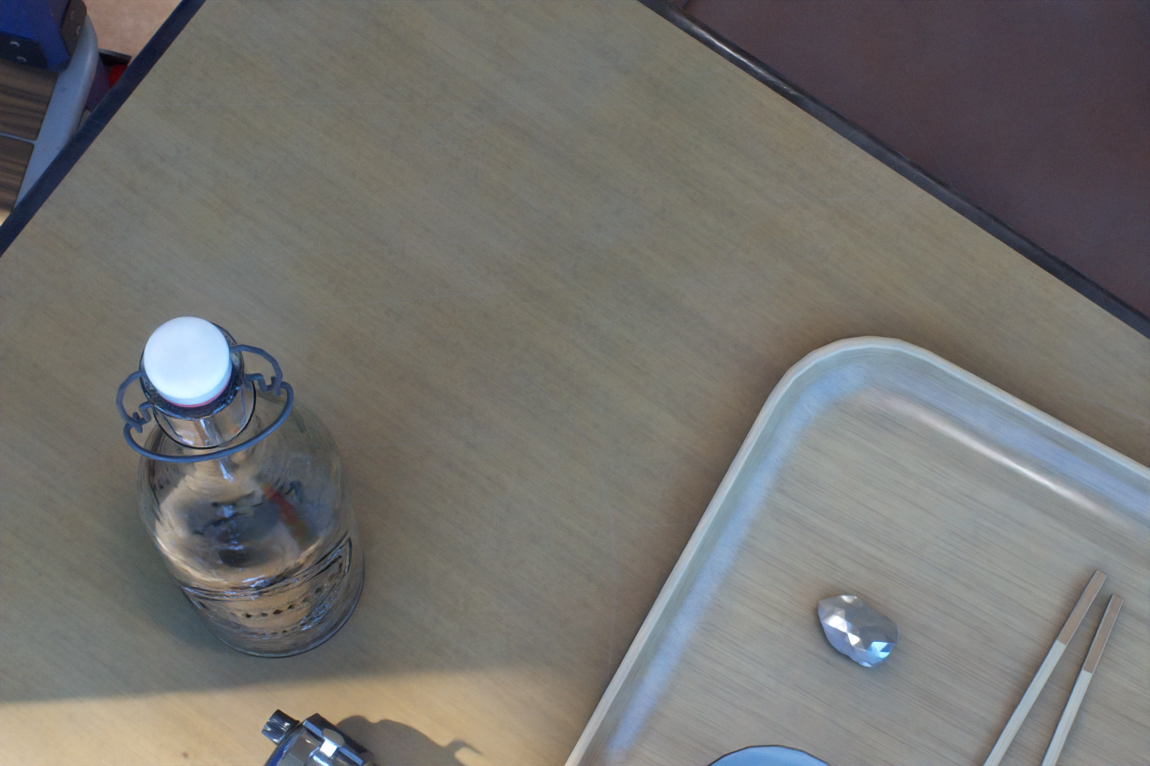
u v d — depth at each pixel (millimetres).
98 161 1052
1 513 1015
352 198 1052
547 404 1033
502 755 997
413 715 1000
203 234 1046
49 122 1648
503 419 1031
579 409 1033
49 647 1002
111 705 997
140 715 997
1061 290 1052
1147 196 1329
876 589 1014
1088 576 1018
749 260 1051
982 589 1016
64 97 1653
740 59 1073
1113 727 1004
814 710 1001
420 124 1061
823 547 1018
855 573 1015
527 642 1009
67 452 1022
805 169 1061
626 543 1020
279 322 1038
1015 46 1349
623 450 1029
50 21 1594
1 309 1036
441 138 1060
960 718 1003
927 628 1011
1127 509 1024
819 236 1054
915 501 1024
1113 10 1357
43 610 1006
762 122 1066
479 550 1017
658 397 1035
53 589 1008
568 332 1041
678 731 998
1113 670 1009
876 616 1000
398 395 1032
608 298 1045
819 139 1065
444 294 1043
